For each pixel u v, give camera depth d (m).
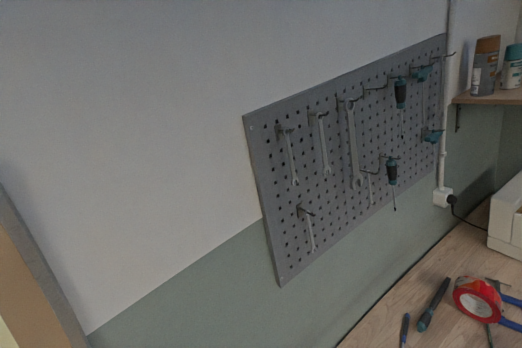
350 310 1.024
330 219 0.830
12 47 0.399
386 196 0.976
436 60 0.990
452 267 1.178
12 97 0.408
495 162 1.501
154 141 0.519
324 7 0.688
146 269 0.561
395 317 1.040
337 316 0.984
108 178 0.489
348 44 0.761
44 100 0.425
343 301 0.990
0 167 0.416
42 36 0.412
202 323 0.664
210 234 0.629
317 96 0.702
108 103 0.468
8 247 0.429
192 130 0.555
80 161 0.463
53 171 0.447
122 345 0.566
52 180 0.449
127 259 0.536
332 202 0.820
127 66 0.472
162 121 0.520
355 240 0.967
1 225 0.420
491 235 1.203
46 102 0.427
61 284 0.486
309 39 0.681
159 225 0.557
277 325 0.817
